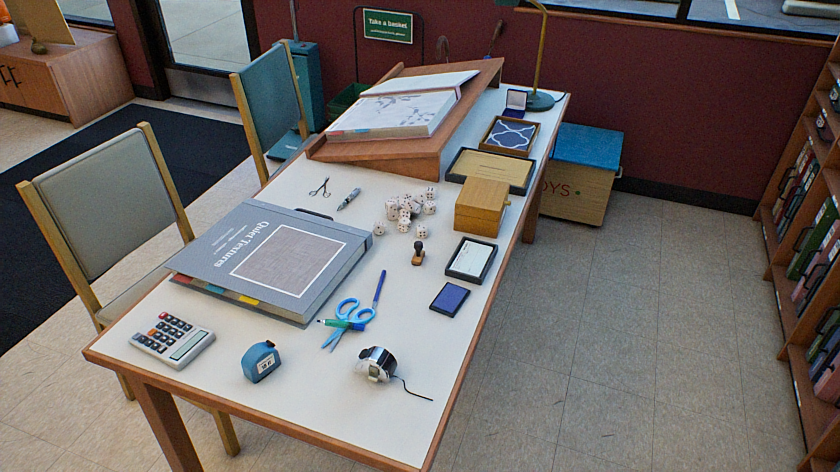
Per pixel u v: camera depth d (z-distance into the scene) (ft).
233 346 4.001
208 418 6.363
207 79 12.516
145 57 12.508
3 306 7.717
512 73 9.688
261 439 6.158
